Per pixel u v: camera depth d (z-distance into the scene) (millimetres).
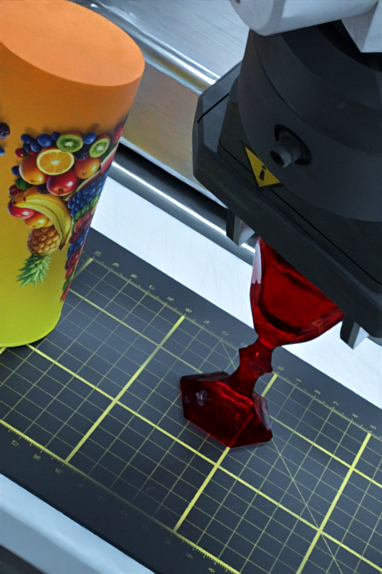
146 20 798
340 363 762
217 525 632
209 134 572
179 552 611
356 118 450
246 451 676
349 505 678
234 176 567
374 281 546
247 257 801
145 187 804
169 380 690
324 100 451
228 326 741
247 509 647
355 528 668
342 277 556
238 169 565
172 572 601
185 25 795
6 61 594
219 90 580
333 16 398
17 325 654
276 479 670
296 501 665
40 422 634
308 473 682
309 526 656
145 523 615
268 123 487
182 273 763
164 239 779
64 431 636
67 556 595
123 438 648
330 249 555
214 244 795
